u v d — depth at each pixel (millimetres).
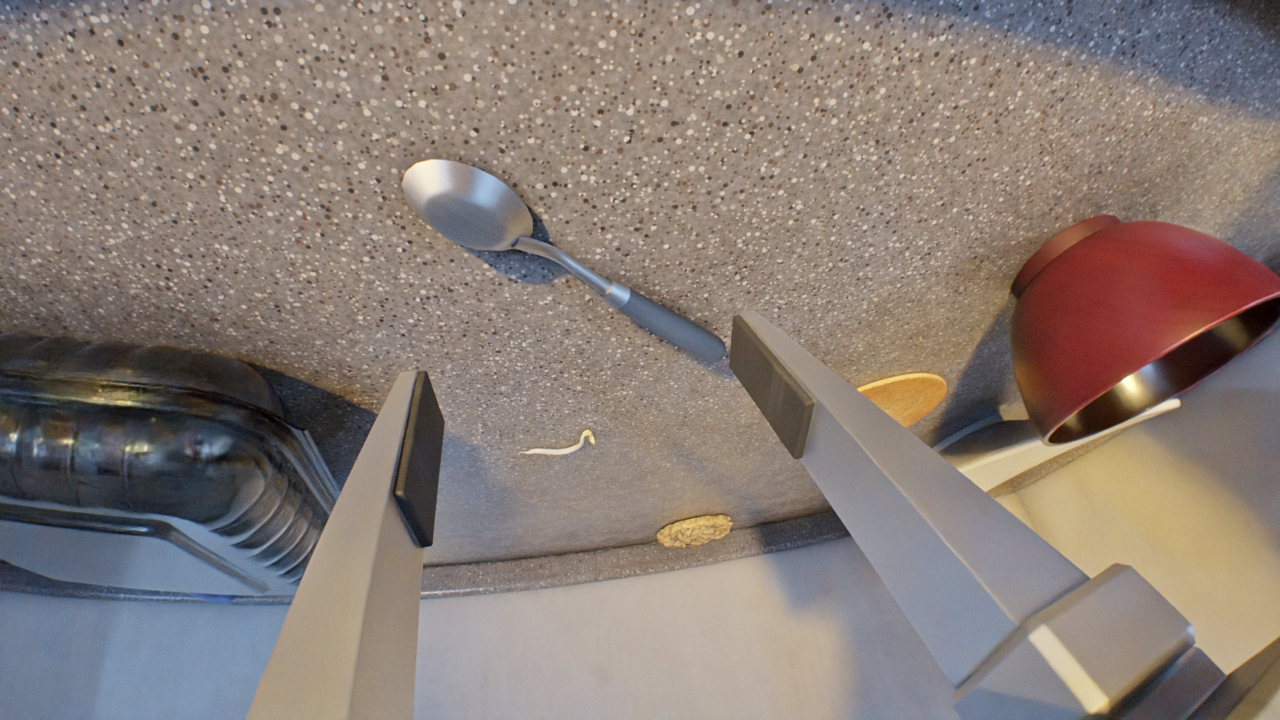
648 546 518
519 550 466
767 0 104
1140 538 440
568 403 236
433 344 183
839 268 187
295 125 106
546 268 161
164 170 106
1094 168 164
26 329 133
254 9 84
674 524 464
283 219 126
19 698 300
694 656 461
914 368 276
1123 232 165
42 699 308
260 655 398
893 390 289
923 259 192
